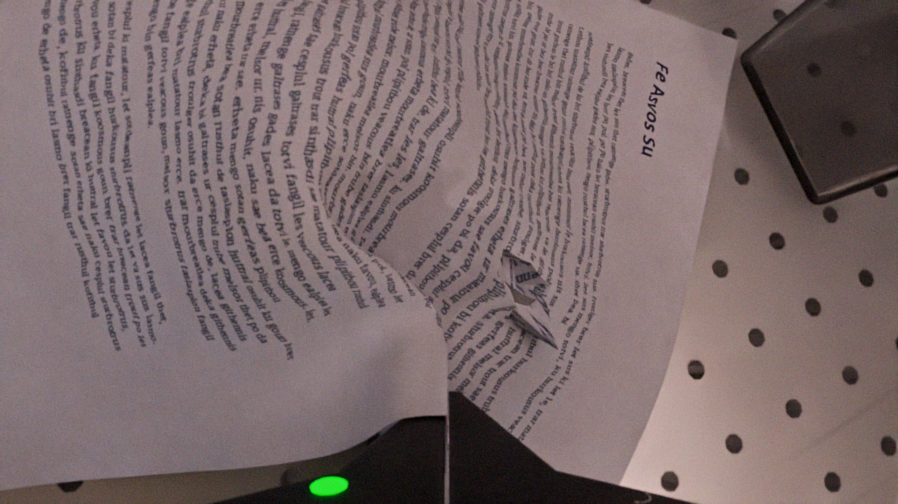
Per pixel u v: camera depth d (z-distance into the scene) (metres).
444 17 0.159
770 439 0.179
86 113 0.126
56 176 0.130
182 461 0.141
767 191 0.199
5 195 0.133
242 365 0.131
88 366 0.140
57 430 0.142
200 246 0.118
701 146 0.197
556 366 0.151
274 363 0.131
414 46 0.132
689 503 0.078
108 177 0.126
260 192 0.108
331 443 0.128
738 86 0.206
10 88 0.129
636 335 0.169
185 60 0.117
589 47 0.196
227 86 0.112
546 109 0.177
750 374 0.183
